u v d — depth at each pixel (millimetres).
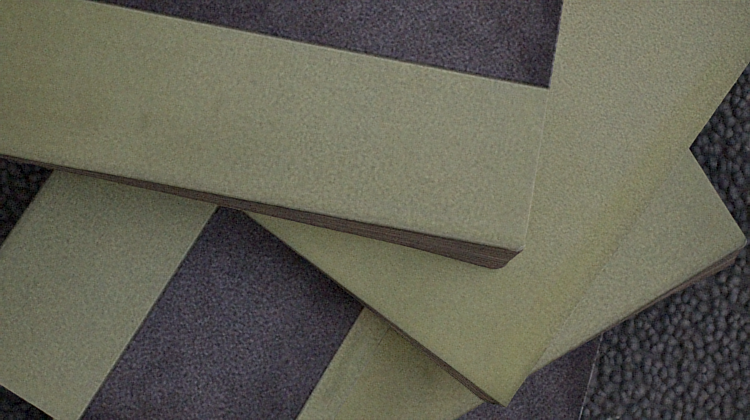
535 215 393
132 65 377
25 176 458
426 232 372
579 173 396
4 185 458
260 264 402
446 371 400
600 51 404
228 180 372
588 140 398
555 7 387
